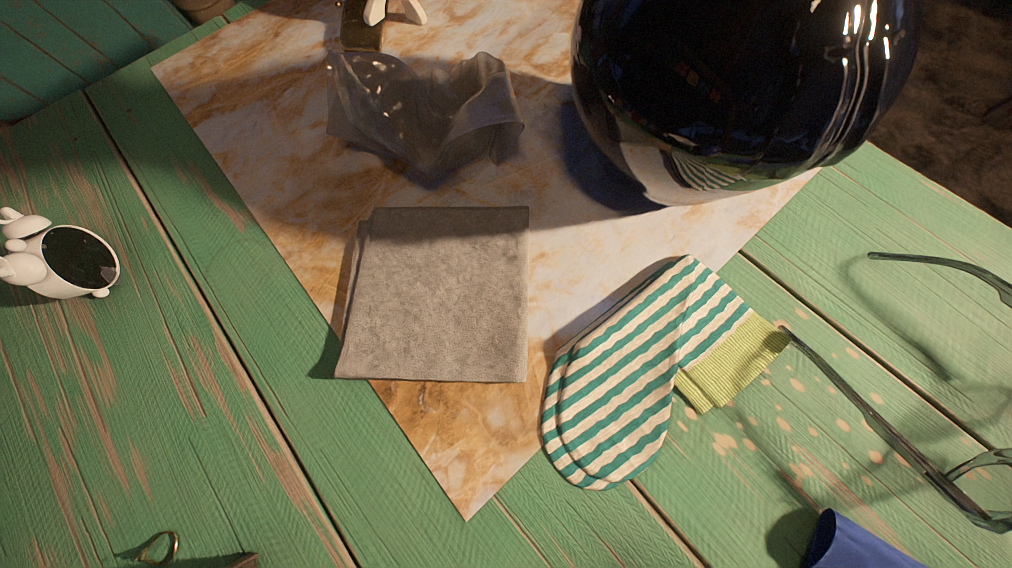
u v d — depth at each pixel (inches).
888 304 10.99
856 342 10.72
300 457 10.45
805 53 6.29
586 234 12.34
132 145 14.96
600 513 9.55
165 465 10.57
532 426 10.34
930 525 9.06
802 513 9.29
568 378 10.54
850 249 11.65
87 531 10.10
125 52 48.83
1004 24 52.27
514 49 15.57
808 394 10.24
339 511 9.92
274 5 17.50
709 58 6.71
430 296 11.55
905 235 11.71
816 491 9.44
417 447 10.32
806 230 11.97
